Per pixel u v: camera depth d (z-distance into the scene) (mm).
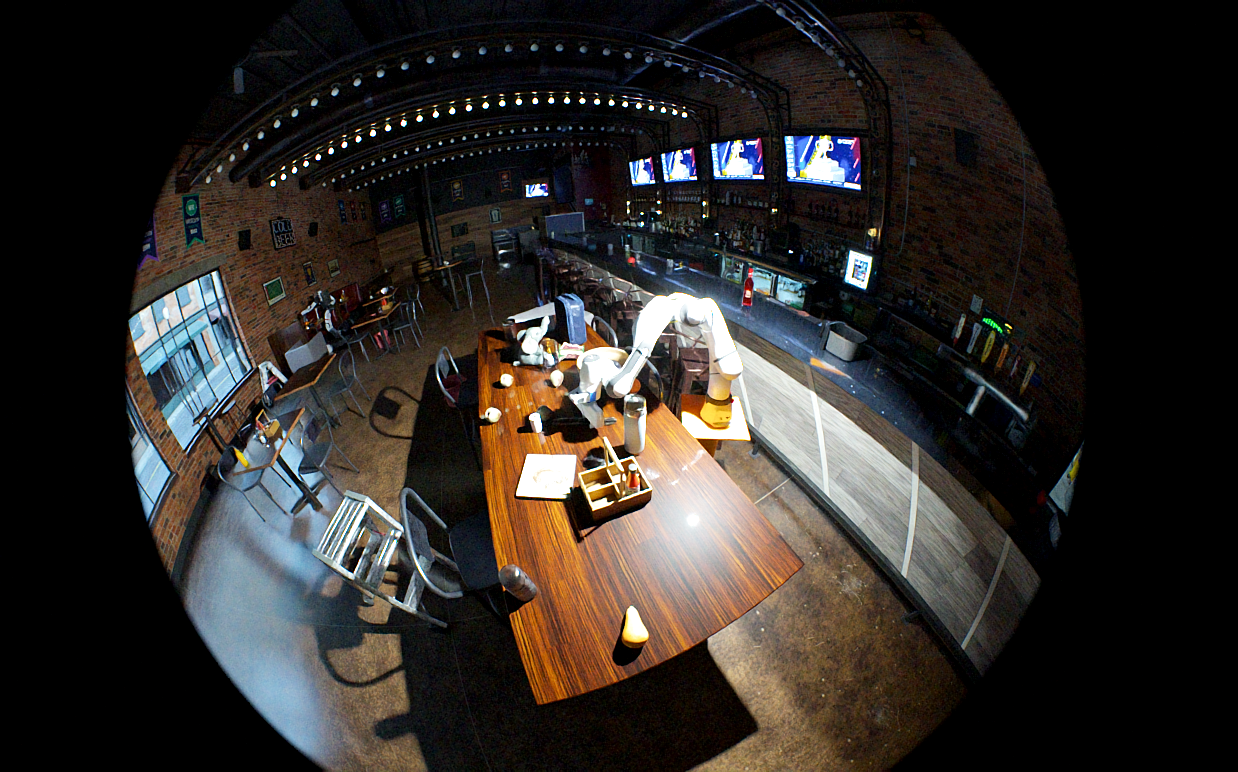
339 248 6652
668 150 6069
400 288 9463
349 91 2218
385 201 9384
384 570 928
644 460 1087
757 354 2106
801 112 2692
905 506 976
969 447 588
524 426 1281
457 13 1565
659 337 2436
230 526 934
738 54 2678
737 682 804
